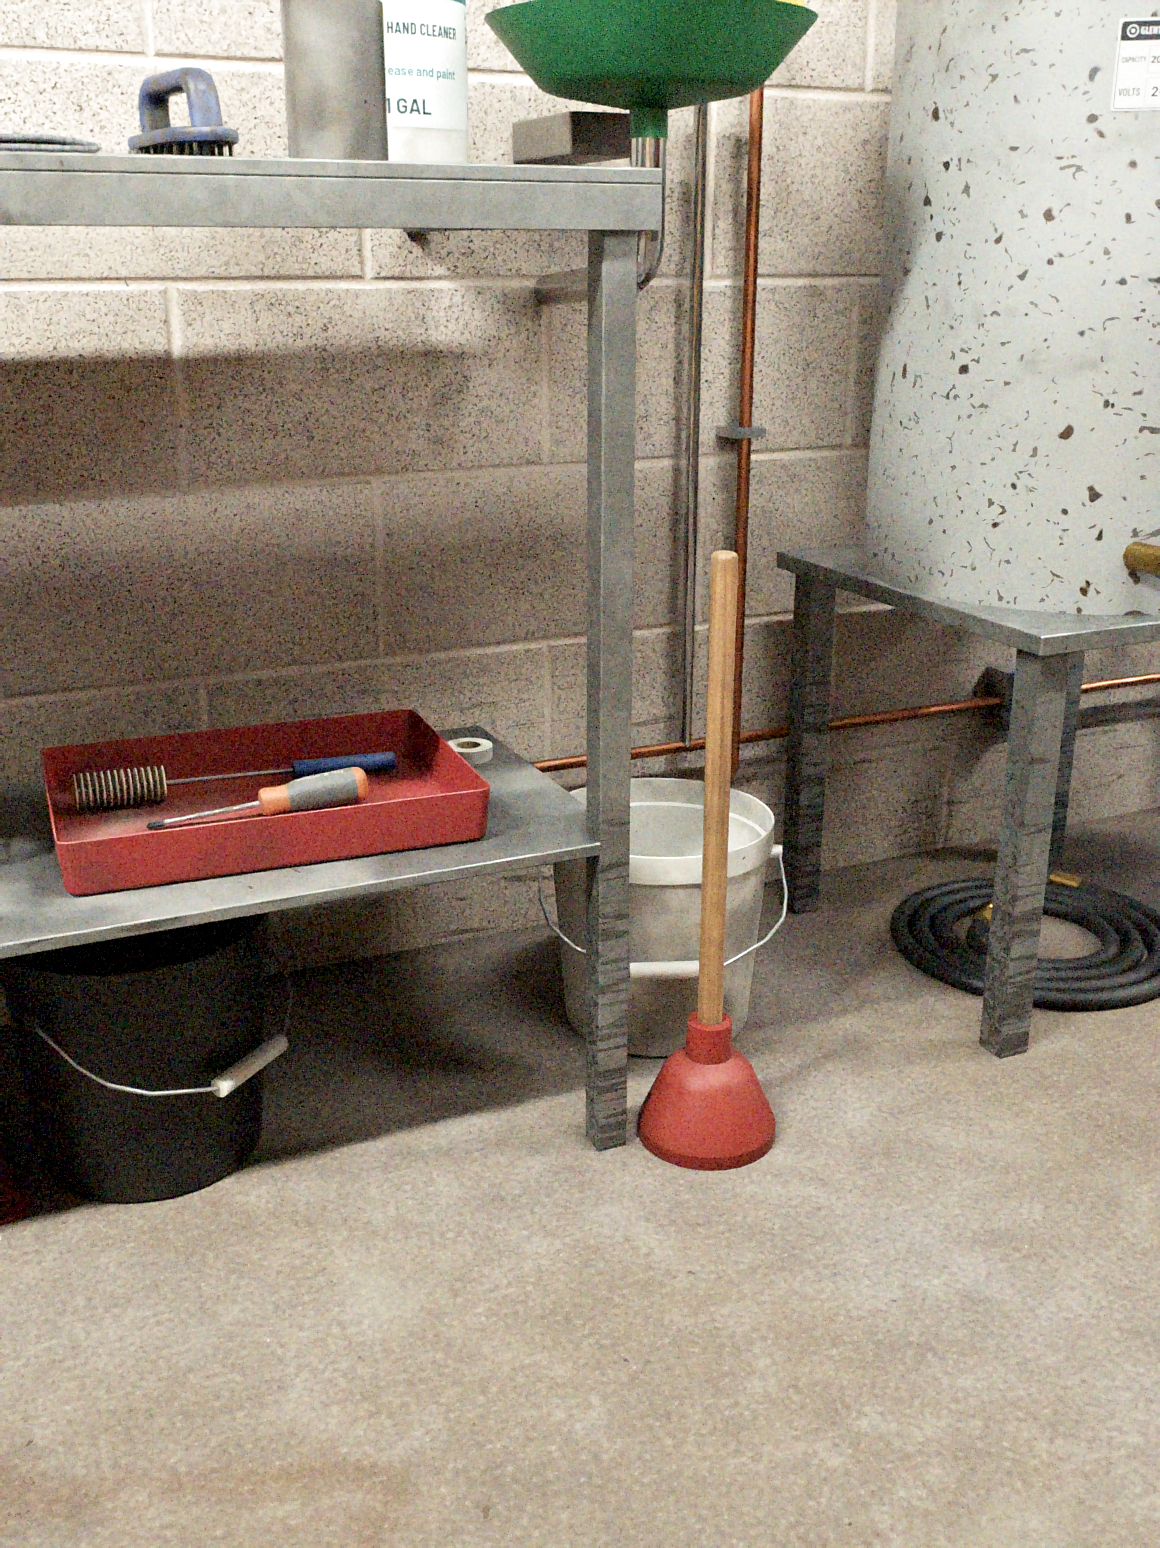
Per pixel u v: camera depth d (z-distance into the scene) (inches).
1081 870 81.04
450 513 66.28
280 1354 45.33
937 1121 57.54
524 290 64.68
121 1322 46.68
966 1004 66.54
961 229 57.35
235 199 40.30
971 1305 47.46
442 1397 43.62
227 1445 41.86
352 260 61.31
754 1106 55.13
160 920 45.79
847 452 74.00
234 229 59.10
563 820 53.66
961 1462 41.29
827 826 80.23
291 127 43.09
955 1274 48.90
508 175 43.16
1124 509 57.30
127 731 63.16
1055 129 54.10
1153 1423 42.67
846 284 71.15
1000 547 59.30
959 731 82.14
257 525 62.90
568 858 51.23
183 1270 49.07
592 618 49.68
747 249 67.05
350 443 63.49
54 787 55.55
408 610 66.78
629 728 50.73
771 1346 45.67
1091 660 84.65
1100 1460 41.36
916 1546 38.60
